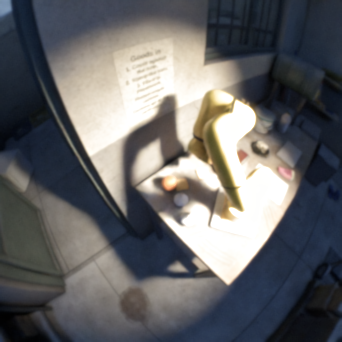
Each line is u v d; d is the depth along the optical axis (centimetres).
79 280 118.5
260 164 84.8
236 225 64.8
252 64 80.8
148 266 130.6
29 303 77.3
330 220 141.2
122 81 42.5
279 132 101.5
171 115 66.6
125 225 115.3
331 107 124.3
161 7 31.8
